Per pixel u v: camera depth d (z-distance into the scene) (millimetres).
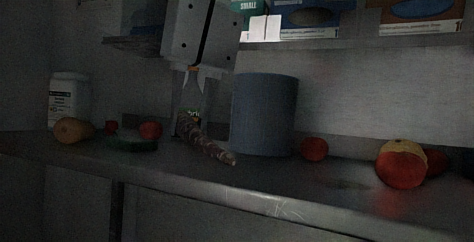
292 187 359
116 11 1077
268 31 736
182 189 369
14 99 1128
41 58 1210
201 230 933
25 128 1177
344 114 741
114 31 1083
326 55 757
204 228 928
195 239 944
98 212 1138
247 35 770
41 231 1290
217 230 908
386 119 699
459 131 640
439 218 284
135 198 1053
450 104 646
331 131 755
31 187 1226
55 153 478
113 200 1020
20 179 1180
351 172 506
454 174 591
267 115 615
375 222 274
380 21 634
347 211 285
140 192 1042
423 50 665
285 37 726
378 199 335
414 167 371
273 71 820
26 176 1201
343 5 666
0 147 546
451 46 644
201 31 377
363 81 720
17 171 1166
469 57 631
